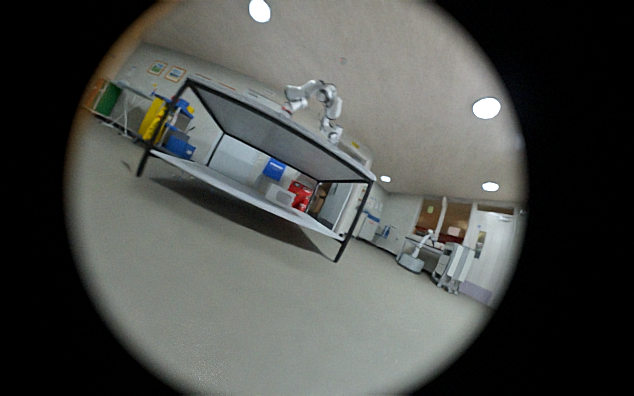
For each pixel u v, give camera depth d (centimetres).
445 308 71.7
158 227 43.6
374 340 33.4
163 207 59.6
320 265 95.1
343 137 295.7
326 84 87.3
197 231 60.5
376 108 187.8
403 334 37.8
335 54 132.3
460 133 124.1
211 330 21.3
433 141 172.3
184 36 145.9
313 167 176.7
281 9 92.5
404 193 437.4
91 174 33.8
